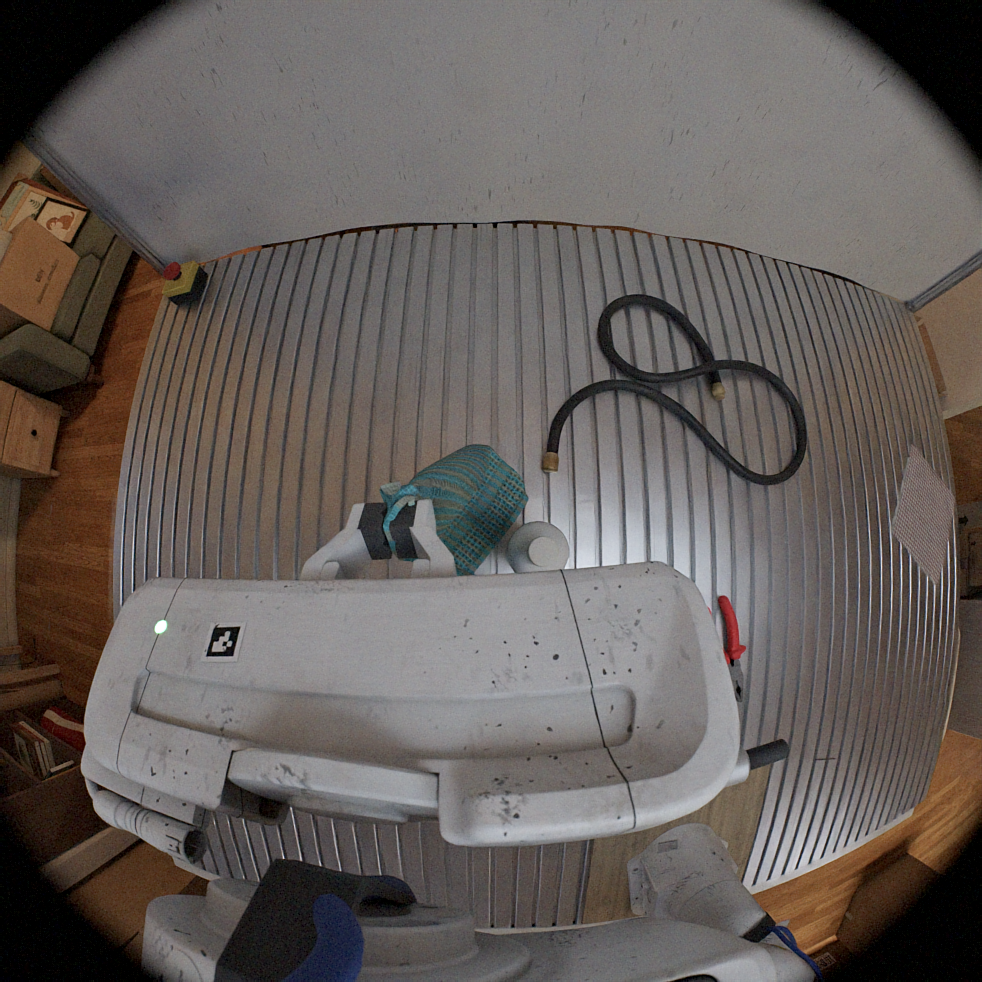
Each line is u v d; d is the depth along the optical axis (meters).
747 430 0.587
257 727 0.083
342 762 0.065
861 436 0.585
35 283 0.941
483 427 0.591
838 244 0.551
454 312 0.621
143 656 0.093
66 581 1.357
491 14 0.260
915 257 0.484
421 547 0.140
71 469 1.445
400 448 0.588
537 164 0.519
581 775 0.068
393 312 0.623
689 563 0.558
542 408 0.607
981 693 0.766
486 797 0.062
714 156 0.441
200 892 0.849
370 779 0.065
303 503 0.578
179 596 0.111
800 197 0.469
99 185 0.367
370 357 0.611
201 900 0.051
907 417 0.591
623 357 0.606
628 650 0.094
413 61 0.326
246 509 0.577
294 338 0.620
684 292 0.626
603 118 0.415
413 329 0.617
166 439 0.598
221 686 0.091
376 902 0.071
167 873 0.821
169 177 0.423
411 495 0.157
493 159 0.505
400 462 0.585
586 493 0.575
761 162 0.429
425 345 0.625
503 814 0.059
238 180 0.479
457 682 0.091
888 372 0.607
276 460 0.588
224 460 0.590
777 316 0.621
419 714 0.087
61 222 1.094
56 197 1.023
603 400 0.596
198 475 0.587
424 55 0.317
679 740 0.071
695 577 0.555
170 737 0.074
